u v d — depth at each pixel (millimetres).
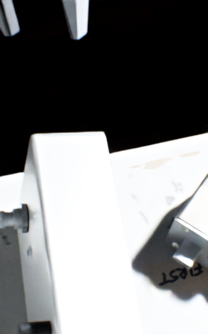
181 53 1627
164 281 511
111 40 1614
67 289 391
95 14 1646
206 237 500
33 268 446
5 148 1429
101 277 397
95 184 427
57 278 393
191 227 502
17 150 1431
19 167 1412
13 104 1485
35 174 427
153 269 515
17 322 480
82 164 432
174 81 1583
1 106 1478
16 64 1538
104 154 438
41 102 1499
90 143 441
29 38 1580
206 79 1600
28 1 1634
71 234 408
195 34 1532
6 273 497
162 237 530
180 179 558
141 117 1519
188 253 506
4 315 481
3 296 488
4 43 1562
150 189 549
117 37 1621
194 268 520
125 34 1630
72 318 383
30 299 463
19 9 1618
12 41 1568
